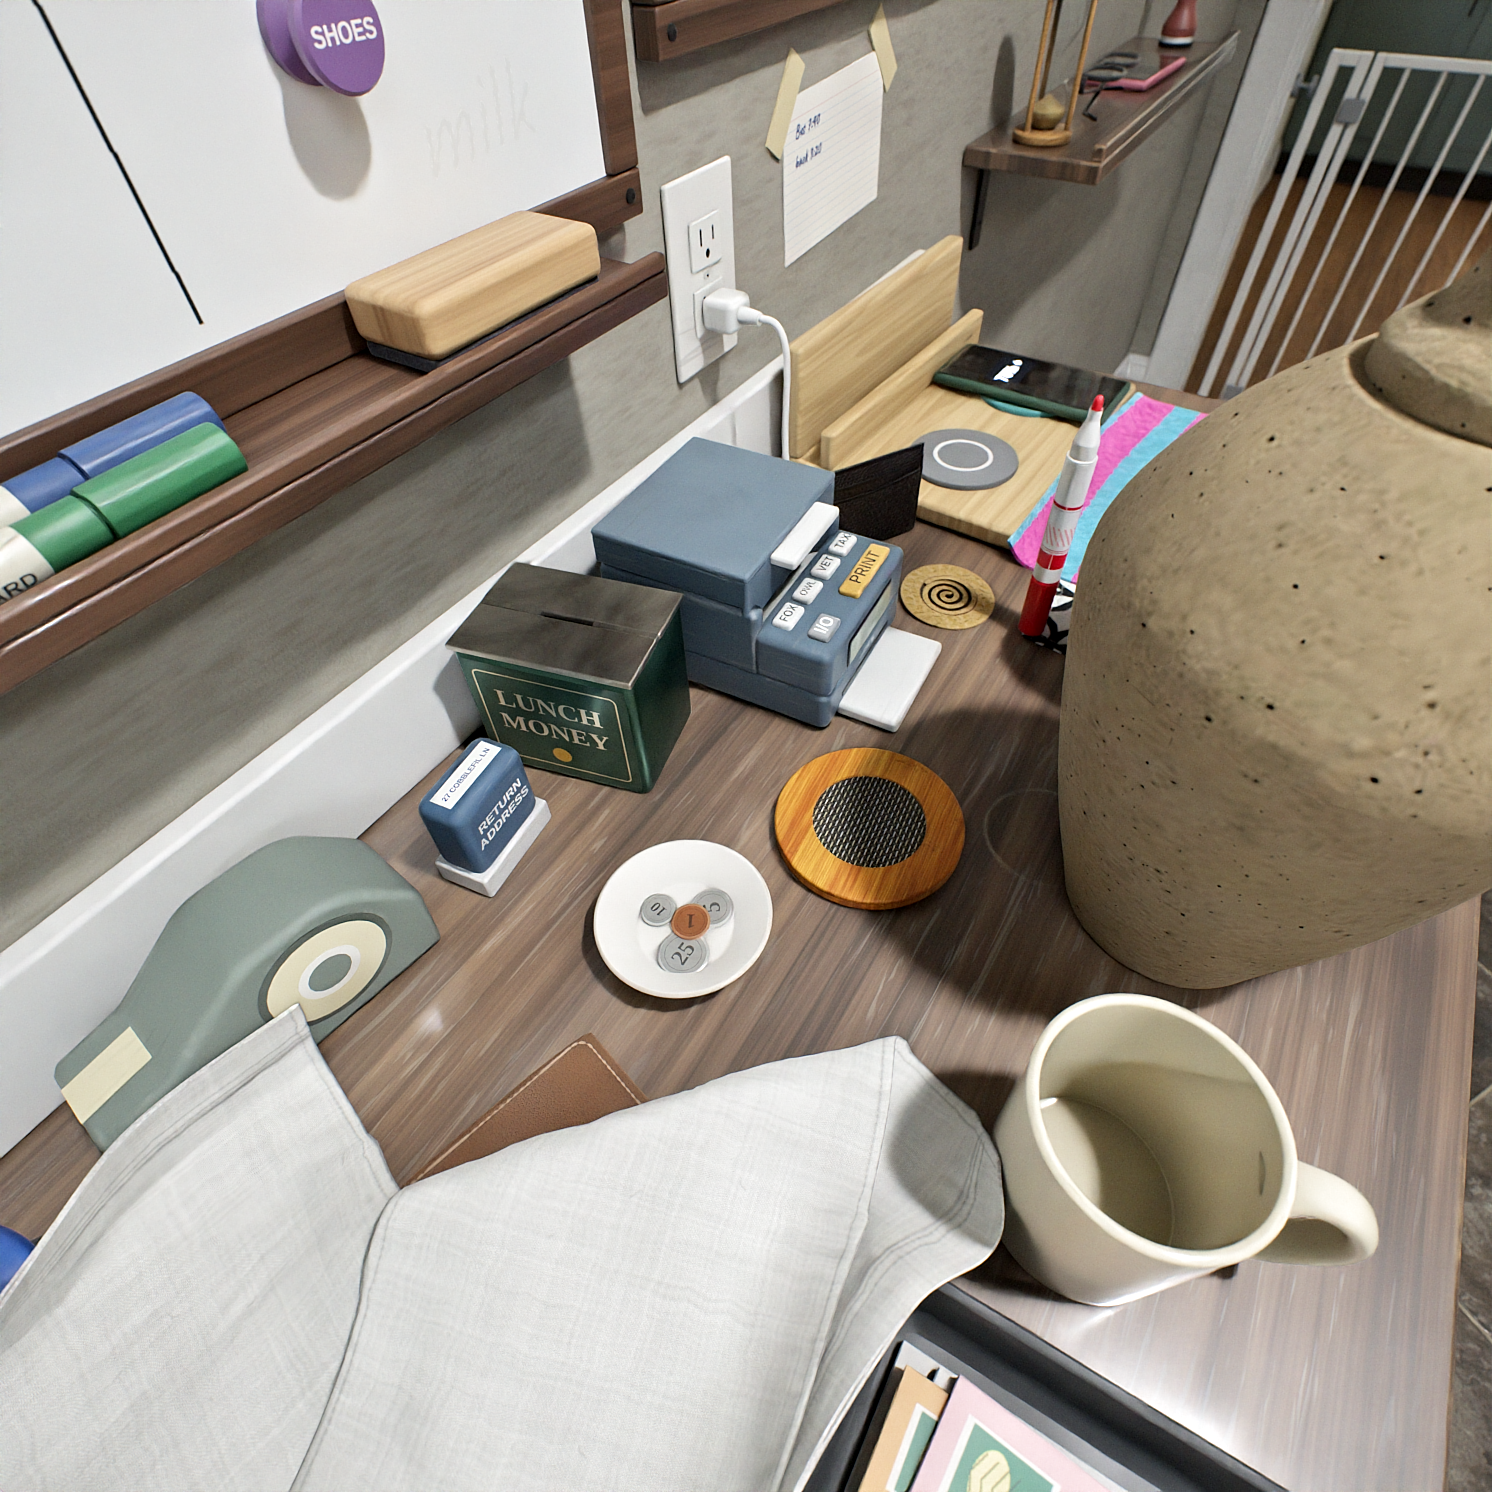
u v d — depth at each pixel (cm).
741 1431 27.6
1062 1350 29.7
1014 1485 25.8
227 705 37.1
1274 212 185.8
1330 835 23.8
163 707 34.7
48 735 31.3
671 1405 28.4
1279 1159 25.3
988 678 52.2
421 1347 28.2
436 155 34.4
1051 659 53.2
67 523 23.9
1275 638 22.4
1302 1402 28.7
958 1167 32.2
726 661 48.8
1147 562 25.7
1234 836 26.0
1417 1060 36.2
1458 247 299.3
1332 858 24.5
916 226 78.8
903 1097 35.3
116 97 25.1
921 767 46.3
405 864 43.9
